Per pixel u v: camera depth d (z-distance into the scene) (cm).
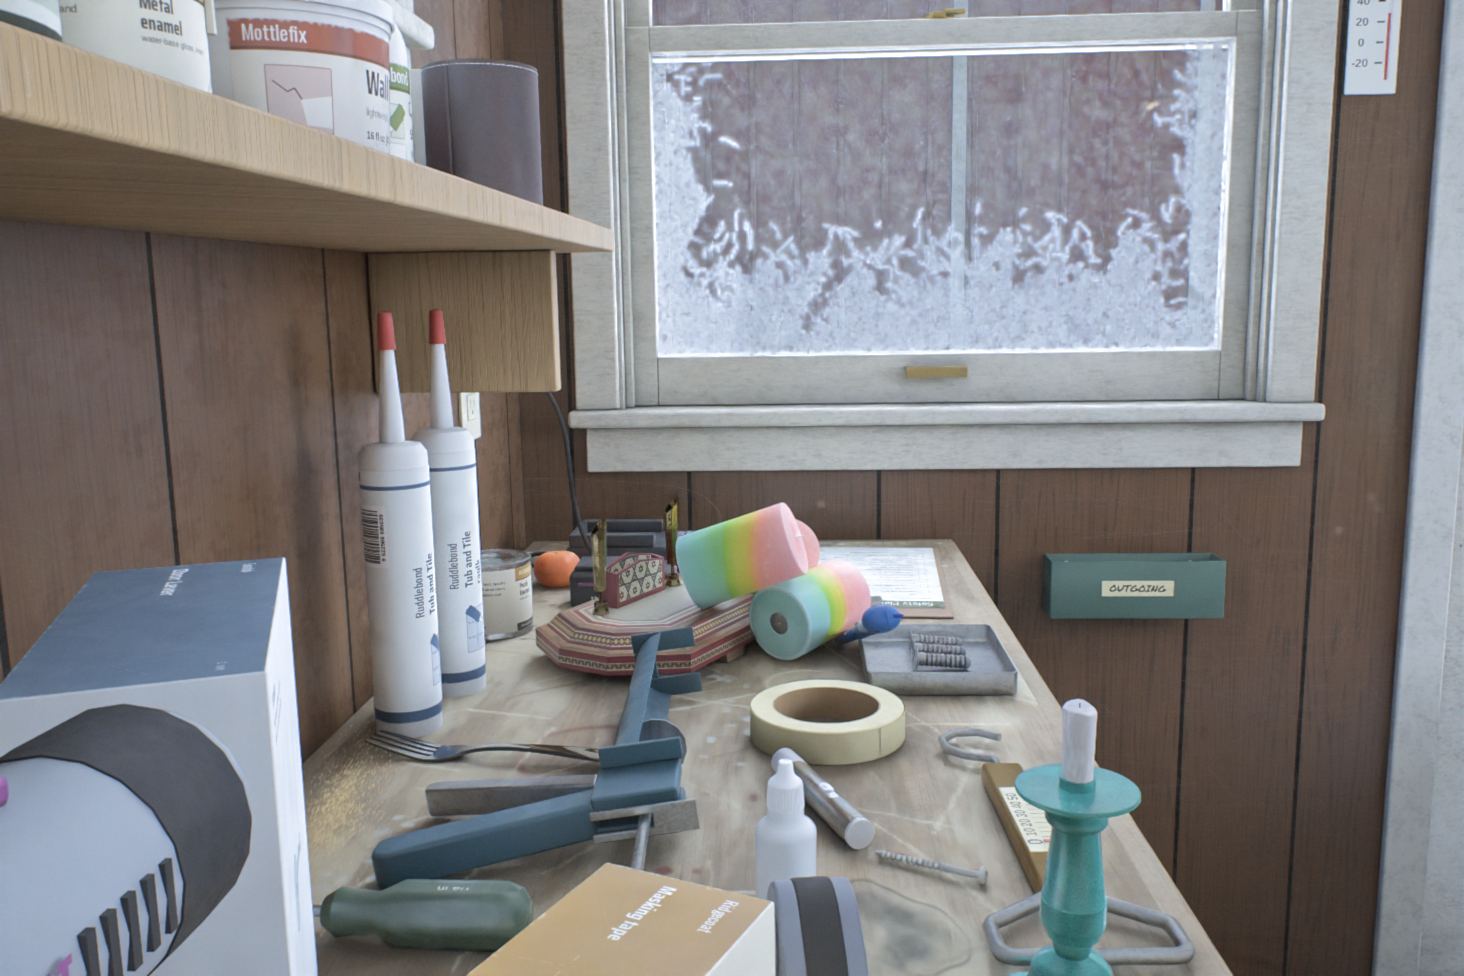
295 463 85.9
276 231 67.0
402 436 85.7
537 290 99.7
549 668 102.9
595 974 37.1
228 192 42.4
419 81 88.1
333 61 55.3
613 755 70.5
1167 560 154.7
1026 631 157.5
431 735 87.6
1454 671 163.8
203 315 72.6
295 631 85.6
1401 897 159.2
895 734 82.9
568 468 130.7
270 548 81.7
